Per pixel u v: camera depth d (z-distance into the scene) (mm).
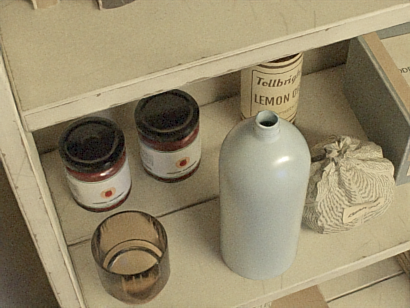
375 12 512
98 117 840
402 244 835
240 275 812
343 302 1250
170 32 504
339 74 992
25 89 477
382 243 836
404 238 839
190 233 851
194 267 825
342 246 835
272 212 703
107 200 851
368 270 1284
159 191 887
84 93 473
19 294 1165
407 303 1244
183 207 875
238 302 798
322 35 510
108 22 512
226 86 962
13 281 1130
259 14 513
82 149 814
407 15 526
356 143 844
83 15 517
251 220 717
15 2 528
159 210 871
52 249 587
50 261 599
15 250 1070
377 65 850
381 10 513
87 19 514
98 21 513
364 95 900
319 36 510
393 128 840
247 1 521
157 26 508
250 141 672
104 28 508
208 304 798
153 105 849
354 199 806
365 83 888
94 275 822
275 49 504
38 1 516
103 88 475
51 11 521
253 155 669
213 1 522
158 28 507
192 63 487
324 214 809
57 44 500
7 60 493
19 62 491
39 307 1217
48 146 927
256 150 668
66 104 472
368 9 514
